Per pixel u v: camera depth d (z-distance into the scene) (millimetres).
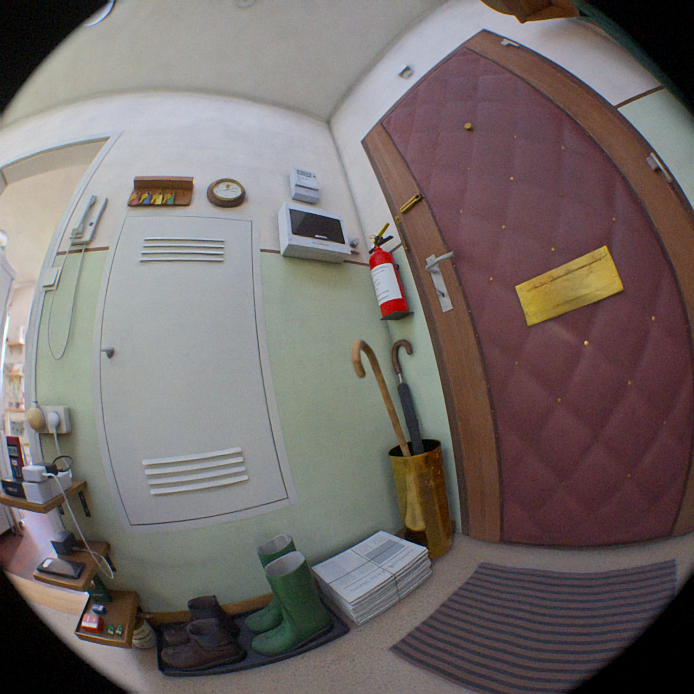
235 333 668
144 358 494
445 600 368
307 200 970
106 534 256
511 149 464
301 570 369
